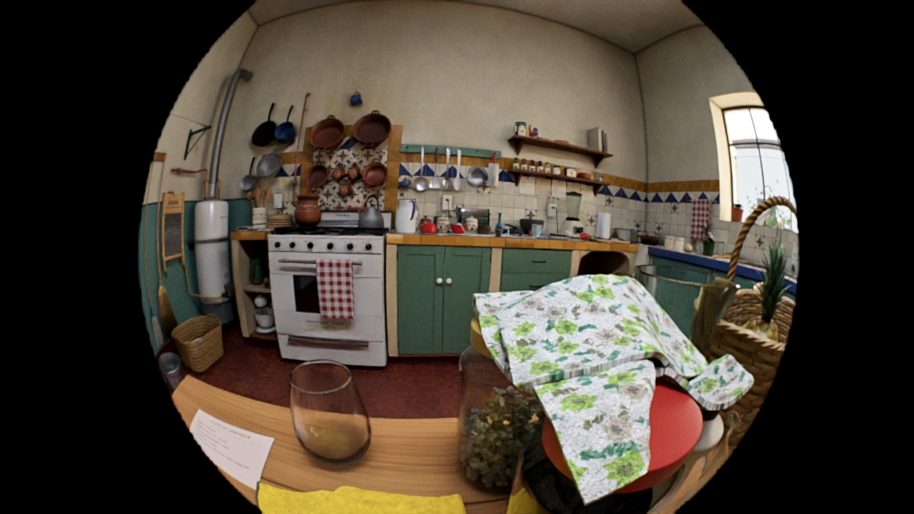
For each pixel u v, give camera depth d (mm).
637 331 149
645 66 2258
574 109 2339
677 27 1439
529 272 1899
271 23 1602
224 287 1700
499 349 180
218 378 1149
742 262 1285
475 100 2175
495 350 180
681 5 919
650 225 2577
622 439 77
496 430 276
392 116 2075
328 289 1510
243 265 1661
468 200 2284
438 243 1751
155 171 803
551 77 2256
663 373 124
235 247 1575
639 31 1877
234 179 1861
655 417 98
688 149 1949
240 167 1859
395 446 276
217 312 1631
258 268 1732
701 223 1828
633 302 186
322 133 1968
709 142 1669
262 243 1972
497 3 1984
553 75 2257
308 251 1530
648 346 130
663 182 2347
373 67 1971
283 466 192
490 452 225
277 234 1594
